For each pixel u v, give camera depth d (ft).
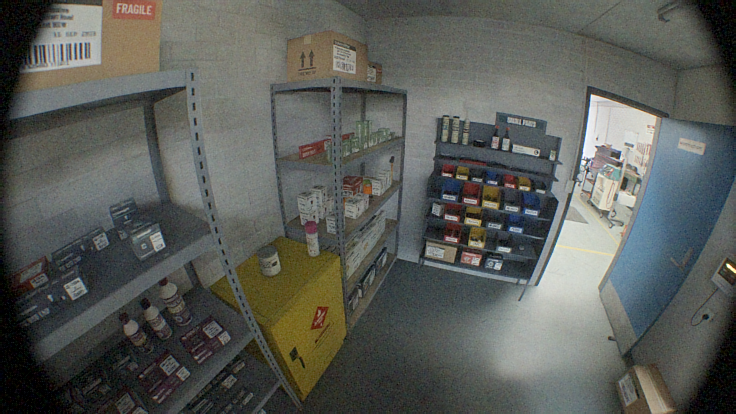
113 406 0.843
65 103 0.551
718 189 1.671
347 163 4.152
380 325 6.230
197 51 2.350
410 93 6.850
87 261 1.141
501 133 6.191
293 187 5.125
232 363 2.922
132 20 0.857
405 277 8.186
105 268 1.150
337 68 3.671
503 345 5.257
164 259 1.439
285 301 3.228
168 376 1.416
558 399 3.343
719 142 1.597
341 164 3.949
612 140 19.692
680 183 2.894
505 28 4.995
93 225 1.487
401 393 4.286
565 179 5.799
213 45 2.555
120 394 0.983
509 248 6.482
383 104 7.306
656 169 3.953
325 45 3.375
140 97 1.755
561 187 5.930
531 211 5.849
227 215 3.564
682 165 2.817
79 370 0.999
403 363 5.064
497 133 5.969
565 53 4.517
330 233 4.730
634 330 3.558
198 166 1.655
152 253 1.452
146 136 2.040
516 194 6.597
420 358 5.183
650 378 2.213
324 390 4.291
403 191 8.139
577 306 5.996
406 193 8.121
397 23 6.108
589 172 25.239
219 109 3.022
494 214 7.100
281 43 3.771
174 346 1.933
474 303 6.881
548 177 5.618
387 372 4.828
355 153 4.840
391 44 6.453
